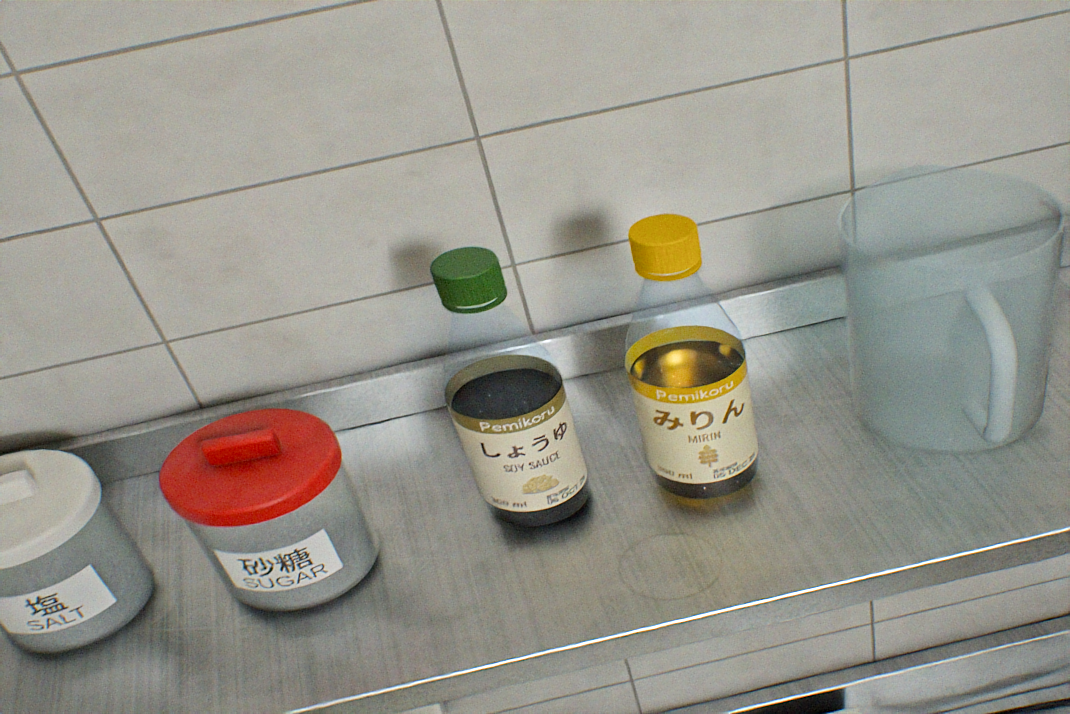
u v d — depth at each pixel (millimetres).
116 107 646
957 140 758
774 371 784
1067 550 654
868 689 1108
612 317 796
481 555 692
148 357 753
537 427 649
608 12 661
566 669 641
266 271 728
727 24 679
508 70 673
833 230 786
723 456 674
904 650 1115
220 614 685
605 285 781
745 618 640
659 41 678
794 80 710
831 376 772
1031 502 661
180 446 665
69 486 651
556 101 690
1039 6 707
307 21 634
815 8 682
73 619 661
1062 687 1158
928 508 669
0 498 643
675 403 645
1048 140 771
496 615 654
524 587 667
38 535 623
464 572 683
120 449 779
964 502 668
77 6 608
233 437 639
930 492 678
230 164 679
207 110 656
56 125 646
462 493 736
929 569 642
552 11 655
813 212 774
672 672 1071
